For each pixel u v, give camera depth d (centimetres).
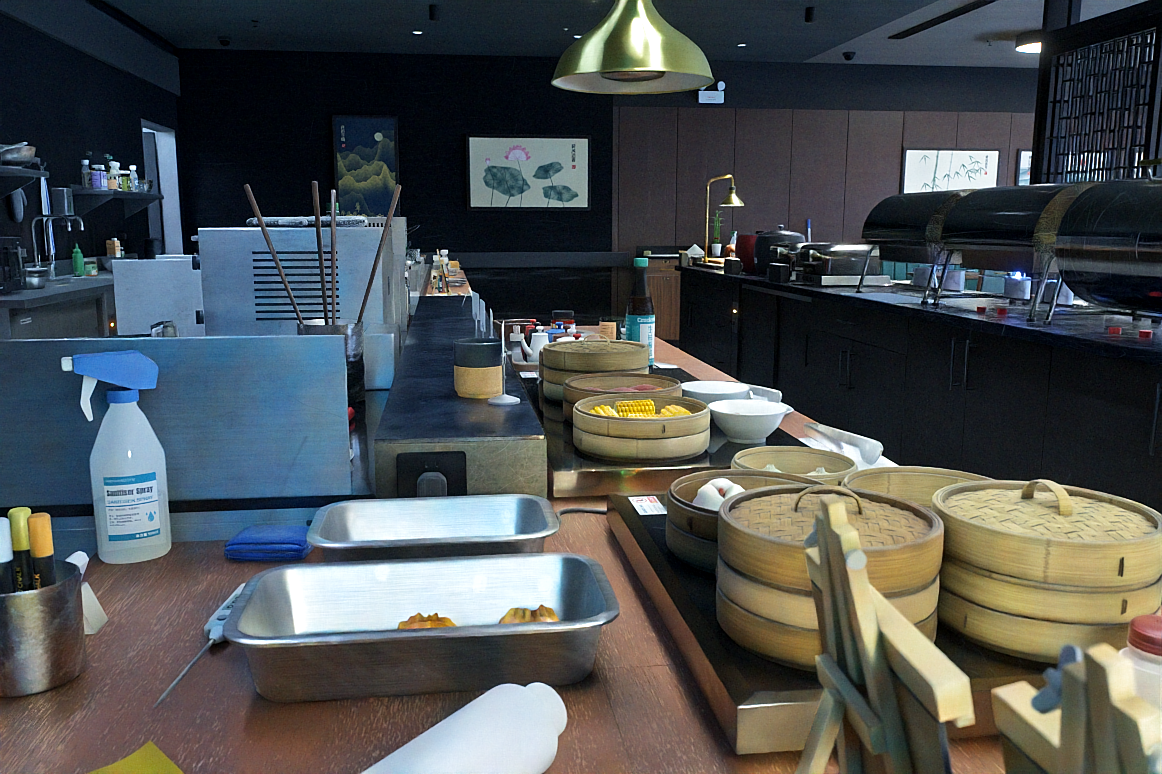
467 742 59.1
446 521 110.7
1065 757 30.2
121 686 79.4
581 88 178.5
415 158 933.5
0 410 110.6
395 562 90.0
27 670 77.1
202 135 904.3
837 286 512.0
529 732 62.4
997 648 75.8
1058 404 299.3
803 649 71.7
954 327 359.4
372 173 927.9
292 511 117.1
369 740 71.1
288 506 116.8
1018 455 320.9
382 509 109.8
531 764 62.0
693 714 74.8
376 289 209.5
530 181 949.1
